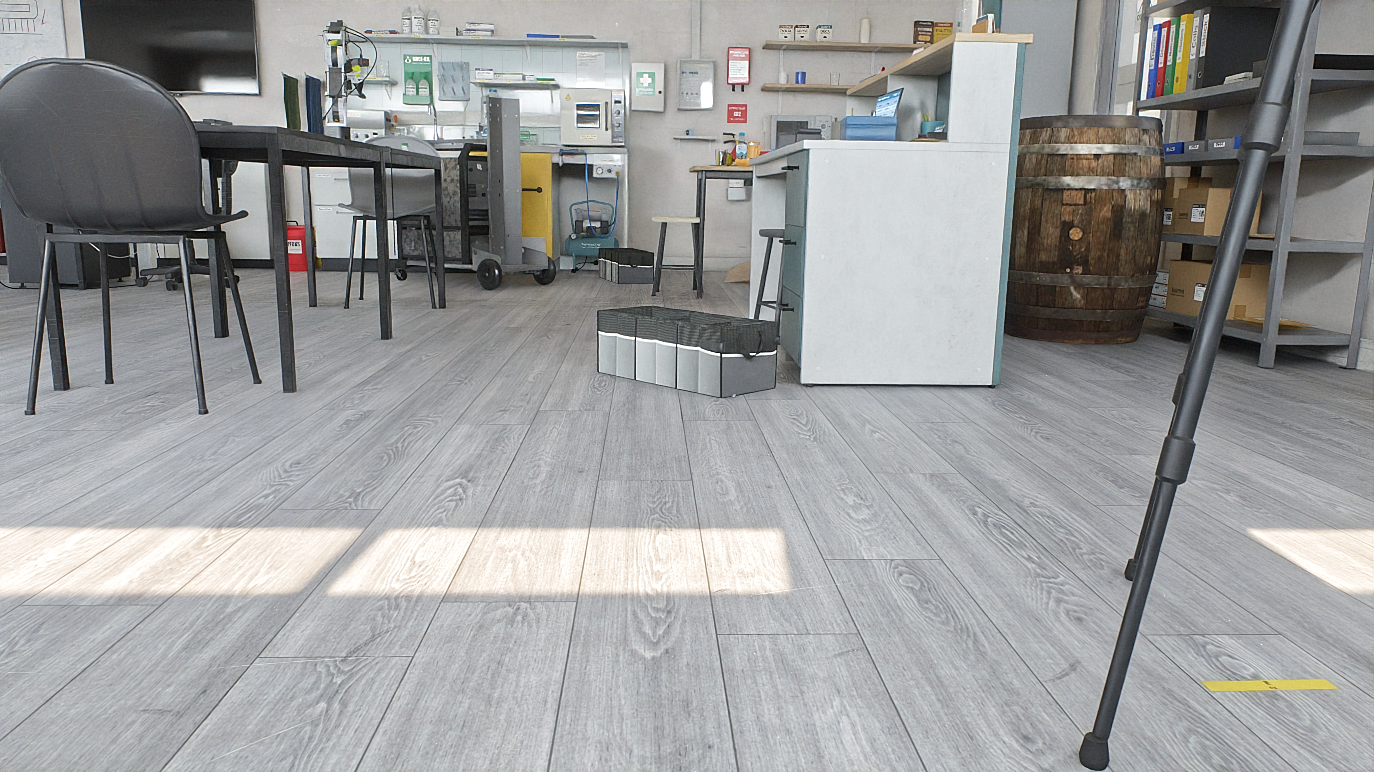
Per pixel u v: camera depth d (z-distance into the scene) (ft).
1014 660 4.127
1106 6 18.560
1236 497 6.489
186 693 3.743
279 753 3.355
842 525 5.799
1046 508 6.187
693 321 10.631
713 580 4.934
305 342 12.429
